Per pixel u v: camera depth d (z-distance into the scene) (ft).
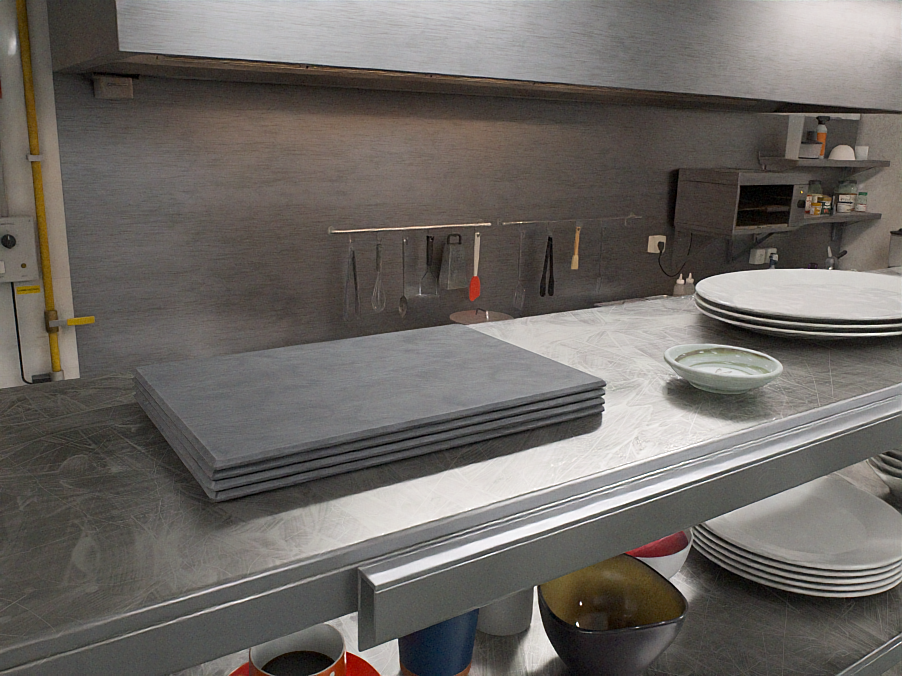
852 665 2.528
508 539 1.402
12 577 1.164
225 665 2.441
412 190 10.521
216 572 1.199
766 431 1.904
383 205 10.329
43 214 7.960
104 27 5.540
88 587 1.147
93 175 8.301
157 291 8.956
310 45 5.965
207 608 1.168
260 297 9.670
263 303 9.710
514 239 11.687
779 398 2.083
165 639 1.139
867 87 10.227
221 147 8.984
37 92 7.838
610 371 2.273
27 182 7.974
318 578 1.266
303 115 9.439
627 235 13.000
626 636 2.226
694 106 12.457
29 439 1.665
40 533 1.291
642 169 12.843
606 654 2.248
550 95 10.771
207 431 1.522
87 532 1.300
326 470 1.525
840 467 2.018
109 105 8.230
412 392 1.784
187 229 8.984
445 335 2.280
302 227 9.766
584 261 12.589
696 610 2.803
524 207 11.653
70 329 8.532
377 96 9.921
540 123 11.459
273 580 1.219
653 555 2.821
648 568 2.568
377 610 1.262
